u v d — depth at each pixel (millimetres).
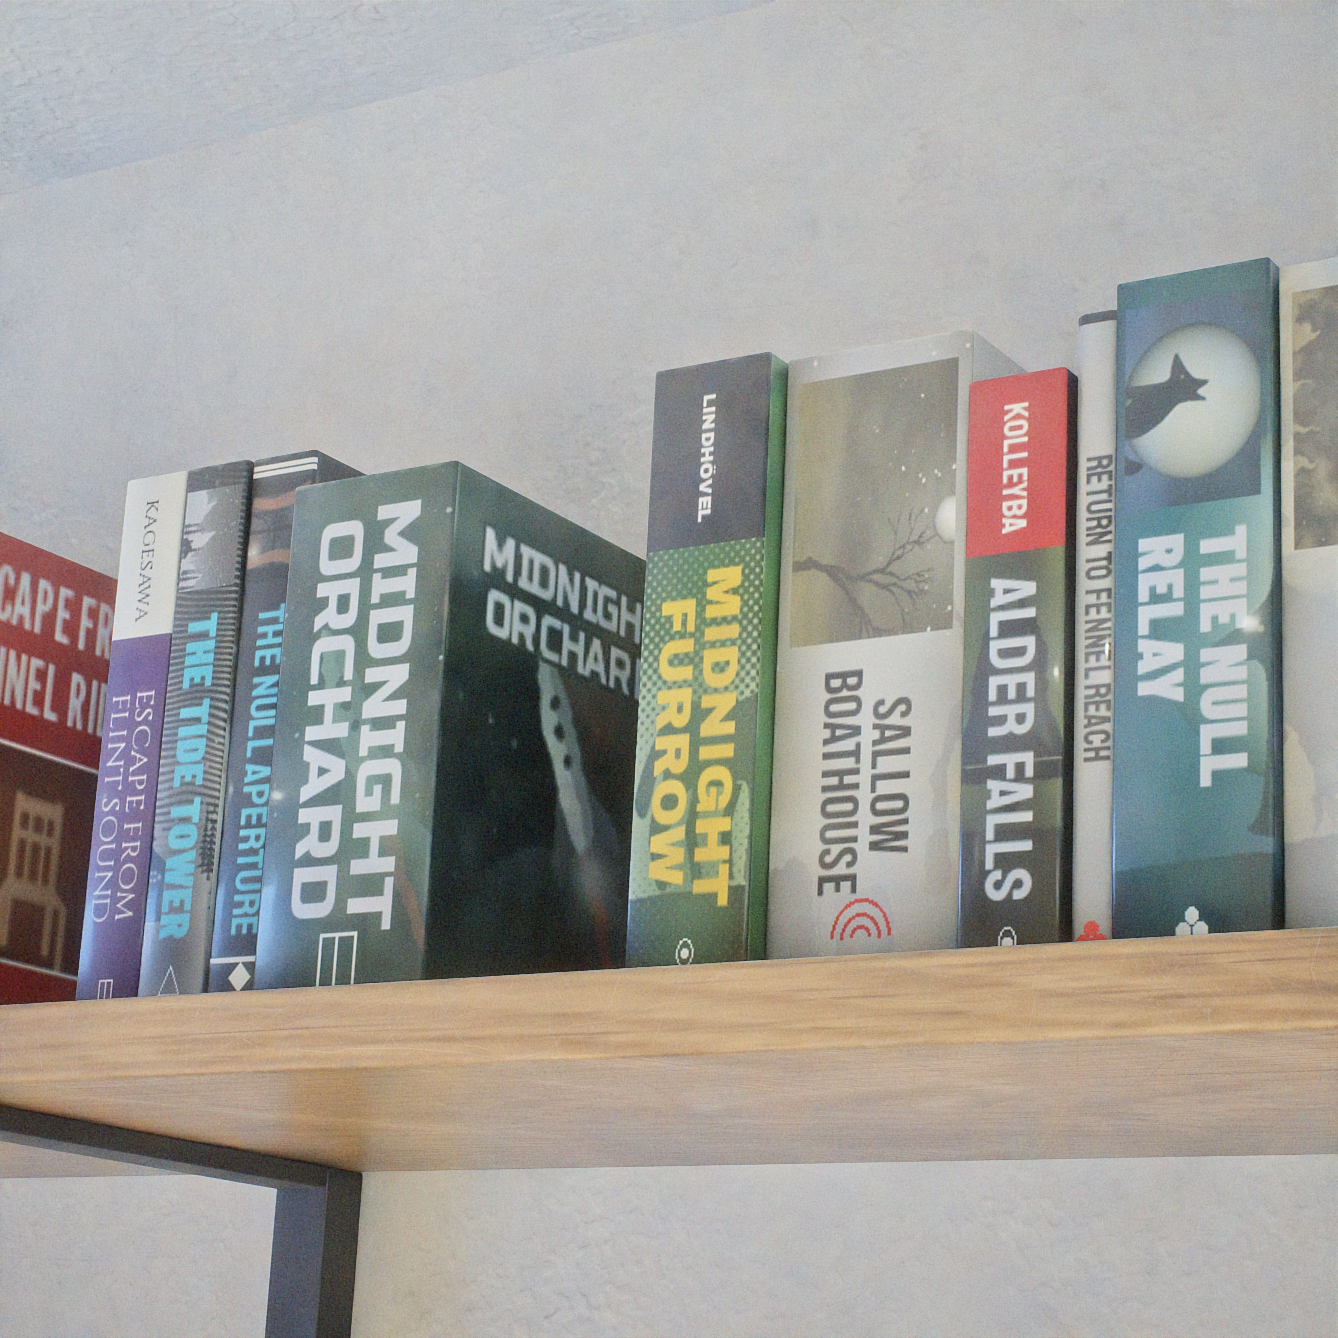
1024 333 1046
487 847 918
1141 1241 938
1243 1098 798
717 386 883
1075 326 1036
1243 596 779
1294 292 798
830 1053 754
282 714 937
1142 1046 719
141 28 1188
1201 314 807
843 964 749
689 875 844
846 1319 985
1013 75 1076
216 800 954
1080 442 823
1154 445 804
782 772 847
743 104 1138
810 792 840
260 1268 1118
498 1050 798
